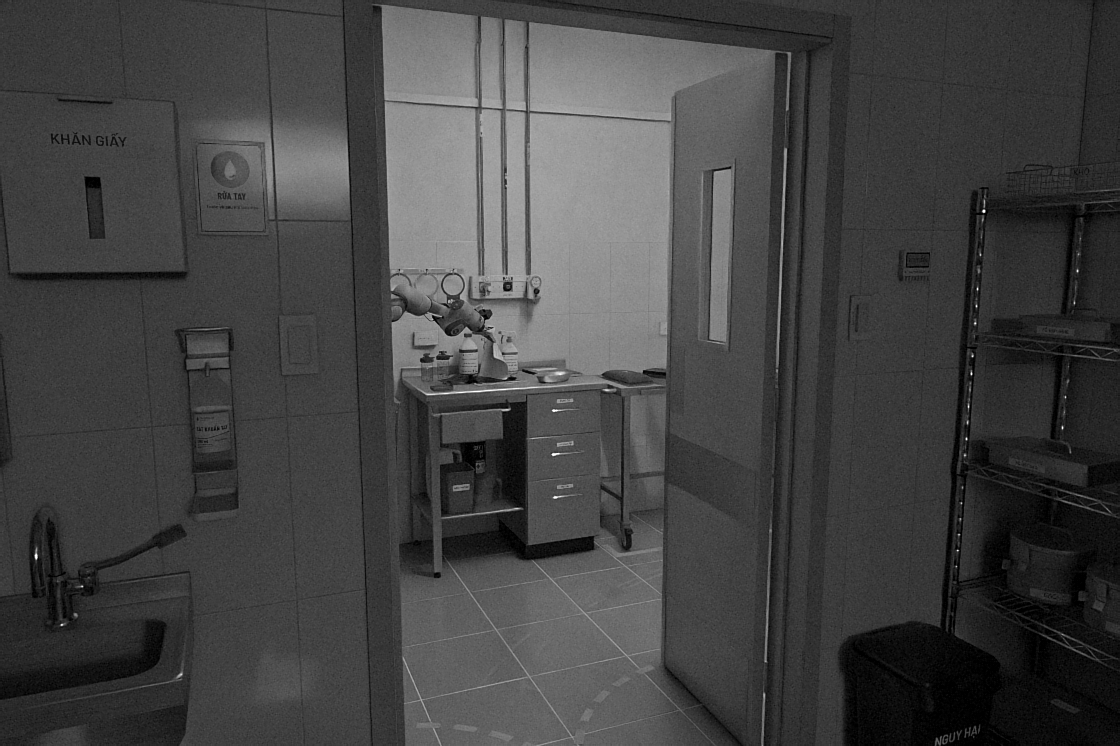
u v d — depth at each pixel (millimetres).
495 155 4186
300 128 1586
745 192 2336
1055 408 2560
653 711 2706
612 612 3453
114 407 1527
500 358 3983
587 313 4513
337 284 1654
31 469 1488
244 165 1553
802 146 2145
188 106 1506
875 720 2230
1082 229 2424
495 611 3463
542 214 4330
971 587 2466
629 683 2883
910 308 2266
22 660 1432
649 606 3512
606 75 4363
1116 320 2085
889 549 2363
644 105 4474
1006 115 2307
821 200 2104
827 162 2076
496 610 3472
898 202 2197
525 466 3942
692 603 2766
